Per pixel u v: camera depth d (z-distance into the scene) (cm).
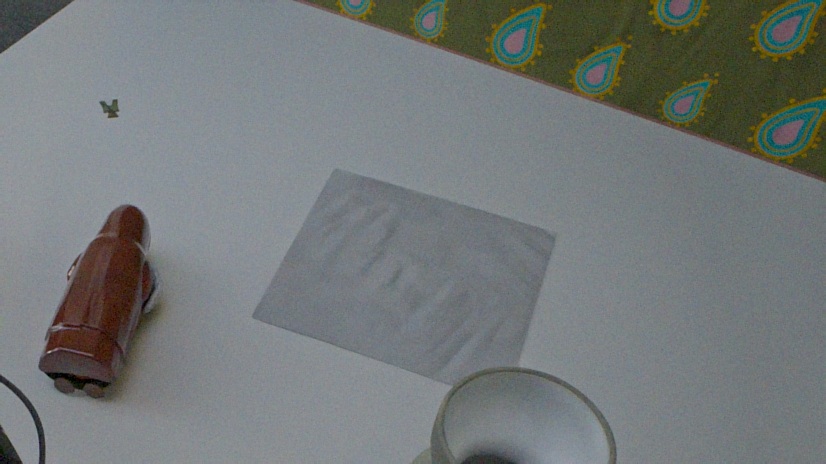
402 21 104.4
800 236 85.5
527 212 87.3
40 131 94.9
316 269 82.5
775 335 78.0
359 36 105.8
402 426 72.1
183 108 97.3
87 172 90.9
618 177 90.6
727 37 85.7
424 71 101.5
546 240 84.8
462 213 87.0
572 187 89.6
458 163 91.7
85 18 108.2
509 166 91.5
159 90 99.2
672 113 94.4
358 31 106.4
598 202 88.3
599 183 90.0
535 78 100.3
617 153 92.9
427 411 73.0
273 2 110.3
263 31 106.4
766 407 73.3
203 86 99.7
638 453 70.6
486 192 89.1
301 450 70.8
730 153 93.0
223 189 89.3
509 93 99.1
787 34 82.5
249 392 74.2
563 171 91.1
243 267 82.8
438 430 47.2
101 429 72.0
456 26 101.1
